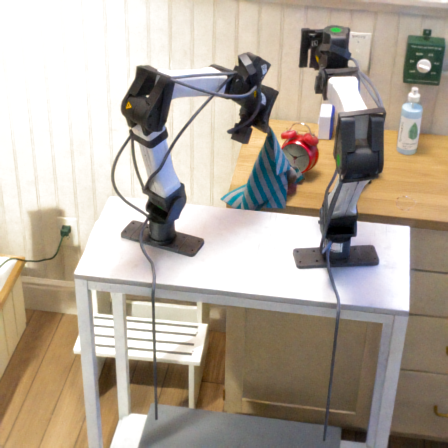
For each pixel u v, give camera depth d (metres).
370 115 2.071
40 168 3.298
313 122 3.045
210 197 3.260
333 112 2.907
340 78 2.217
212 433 2.819
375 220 2.630
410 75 2.841
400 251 2.417
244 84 2.343
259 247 2.419
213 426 2.841
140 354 3.085
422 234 2.649
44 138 3.229
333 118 2.898
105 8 2.940
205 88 2.275
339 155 2.086
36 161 3.285
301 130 2.816
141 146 2.251
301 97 3.007
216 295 2.294
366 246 2.414
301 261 2.359
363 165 2.075
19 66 3.093
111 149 3.213
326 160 2.839
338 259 2.352
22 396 3.275
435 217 2.612
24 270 3.558
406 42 2.853
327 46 2.256
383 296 2.273
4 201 3.398
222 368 3.405
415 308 2.790
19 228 3.454
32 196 3.368
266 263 2.367
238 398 3.091
